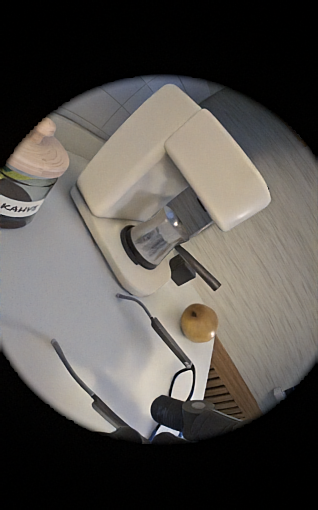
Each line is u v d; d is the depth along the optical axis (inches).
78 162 13.40
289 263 16.40
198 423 2.27
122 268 9.64
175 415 2.69
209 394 22.42
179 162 7.25
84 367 5.87
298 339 17.03
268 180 15.83
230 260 18.79
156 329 9.25
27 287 5.70
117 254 9.95
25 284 5.69
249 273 18.21
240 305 19.18
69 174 11.48
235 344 20.18
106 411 4.51
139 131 7.65
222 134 6.30
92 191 9.37
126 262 10.26
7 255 5.57
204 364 12.86
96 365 6.29
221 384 21.38
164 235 10.44
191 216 19.65
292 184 14.98
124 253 10.59
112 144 8.35
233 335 20.09
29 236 6.74
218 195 6.85
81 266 8.38
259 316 18.50
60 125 10.27
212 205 7.01
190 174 7.13
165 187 11.24
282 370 18.22
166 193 12.27
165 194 12.33
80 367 5.75
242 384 20.16
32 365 4.50
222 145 6.40
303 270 15.92
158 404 3.04
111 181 8.75
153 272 12.32
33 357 4.67
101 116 12.43
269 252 17.04
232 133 16.23
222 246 18.87
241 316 19.33
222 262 19.17
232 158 6.35
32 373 4.34
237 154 6.25
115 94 11.02
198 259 20.21
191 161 7.01
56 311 6.19
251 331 19.13
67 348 5.77
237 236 18.06
